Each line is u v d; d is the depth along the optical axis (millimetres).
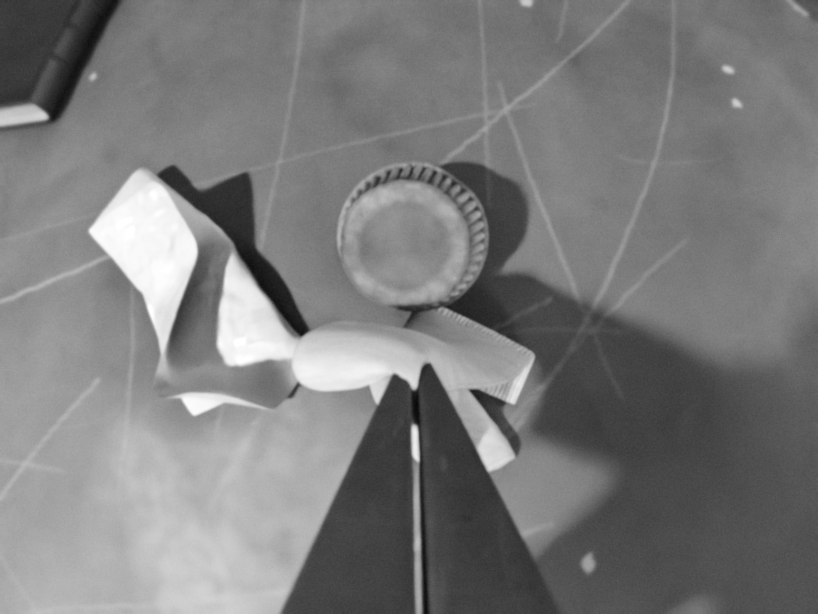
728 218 273
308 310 267
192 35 332
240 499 240
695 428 240
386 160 290
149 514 238
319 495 240
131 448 248
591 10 324
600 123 294
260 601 225
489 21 321
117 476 244
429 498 104
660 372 250
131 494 241
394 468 111
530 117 296
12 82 294
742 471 232
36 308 274
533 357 245
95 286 276
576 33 317
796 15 326
